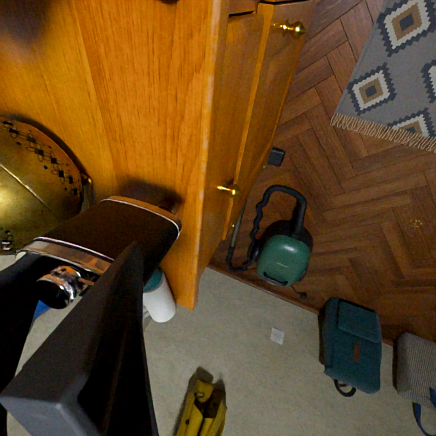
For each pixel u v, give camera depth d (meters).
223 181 0.365
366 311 1.411
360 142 0.910
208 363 1.397
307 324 1.619
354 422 1.273
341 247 1.264
